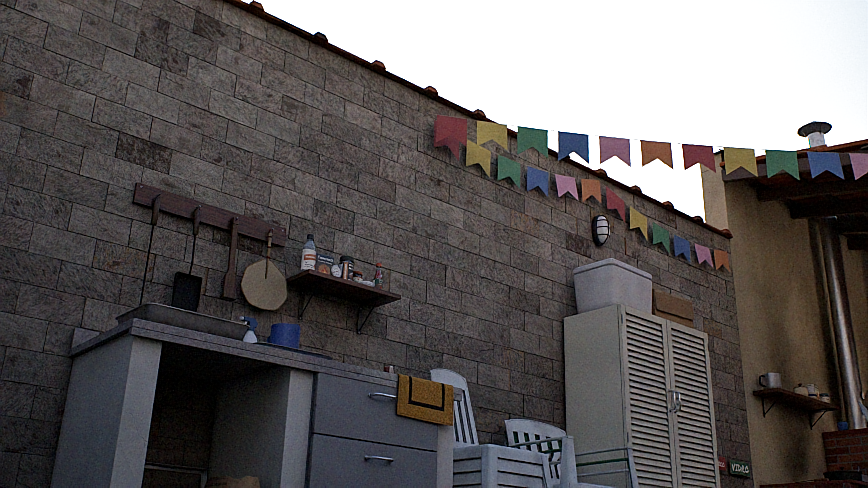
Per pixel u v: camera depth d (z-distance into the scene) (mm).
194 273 3662
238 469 3285
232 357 3157
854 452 6677
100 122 3560
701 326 6145
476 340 4653
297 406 3154
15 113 3339
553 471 4540
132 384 2777
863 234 8025
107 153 3547
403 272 4436
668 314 5274
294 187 4122
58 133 3432
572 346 5029
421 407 3487
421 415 3476
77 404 3074
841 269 7443
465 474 3815
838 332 7275
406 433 3421
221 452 3425
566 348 5061
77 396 3096
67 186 3401
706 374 5233
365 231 4338
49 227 3314
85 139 3499
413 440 3435
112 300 3403
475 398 4539
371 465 3274
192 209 3710
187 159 3781
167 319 2920
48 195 3343
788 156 4623
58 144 3420
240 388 3440
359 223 4325
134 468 2713
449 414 3576
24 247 3233
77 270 3341
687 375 5102
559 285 5233
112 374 2882
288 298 3939
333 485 3143
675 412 4909
